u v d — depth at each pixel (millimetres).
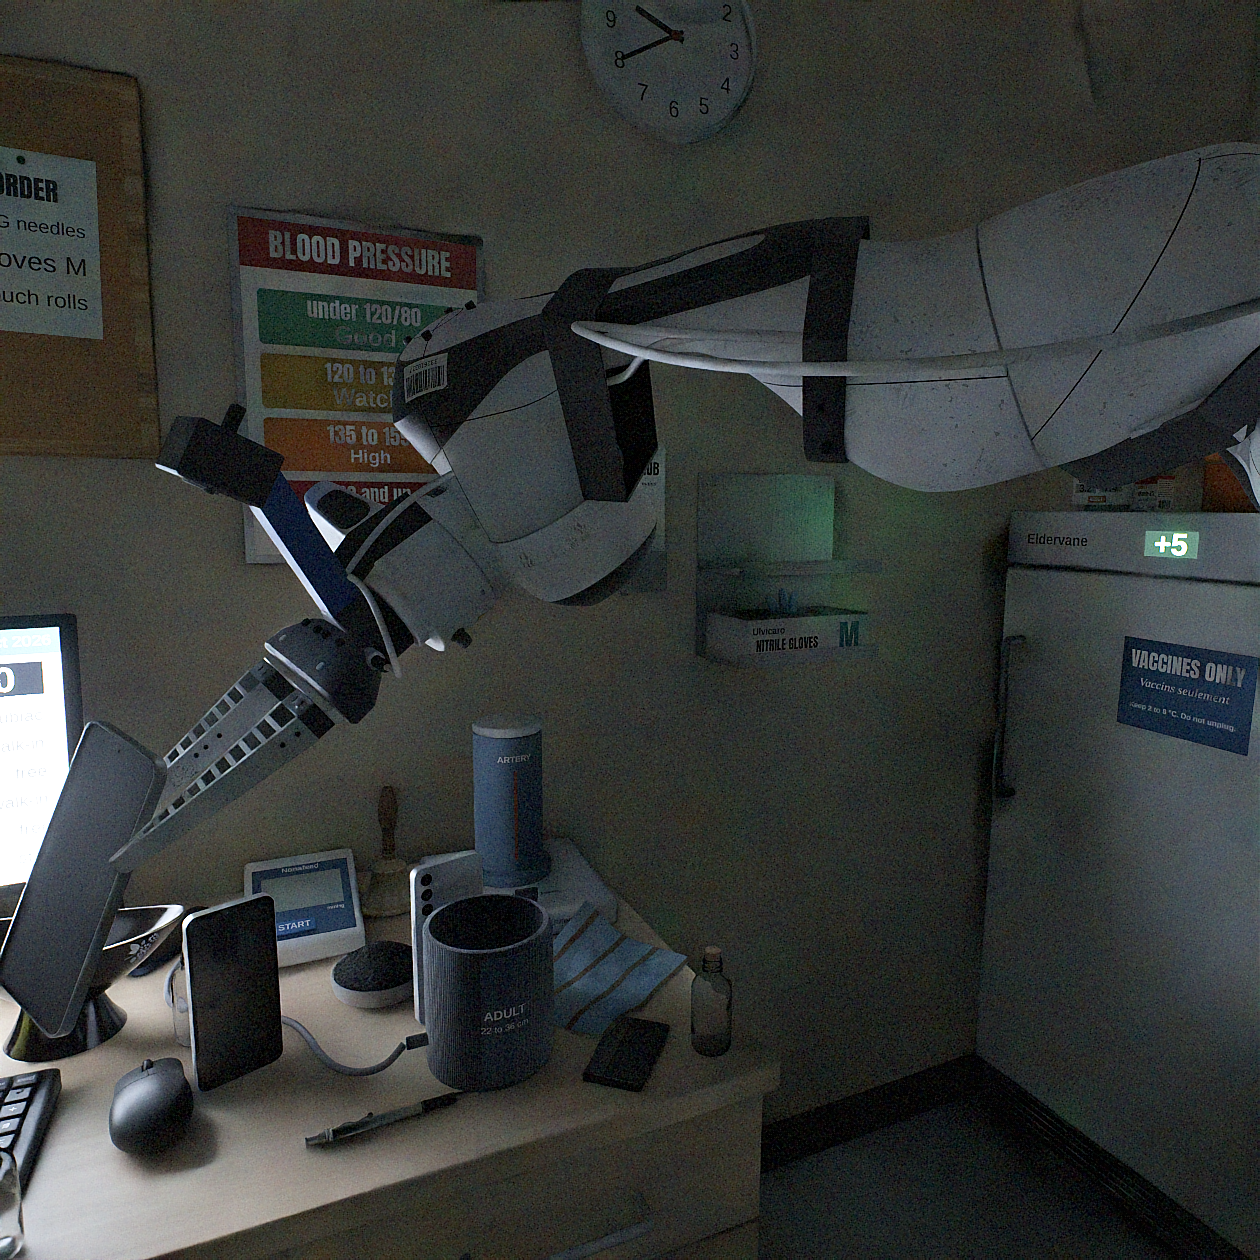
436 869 847
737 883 1505
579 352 400
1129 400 323
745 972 1538
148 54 997
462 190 1164
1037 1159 1650
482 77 1156
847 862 1606
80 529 1029
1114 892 1449
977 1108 1792
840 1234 1478
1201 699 1297
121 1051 813
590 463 446
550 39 1187
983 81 1508
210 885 1142
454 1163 677
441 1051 766
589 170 1234
